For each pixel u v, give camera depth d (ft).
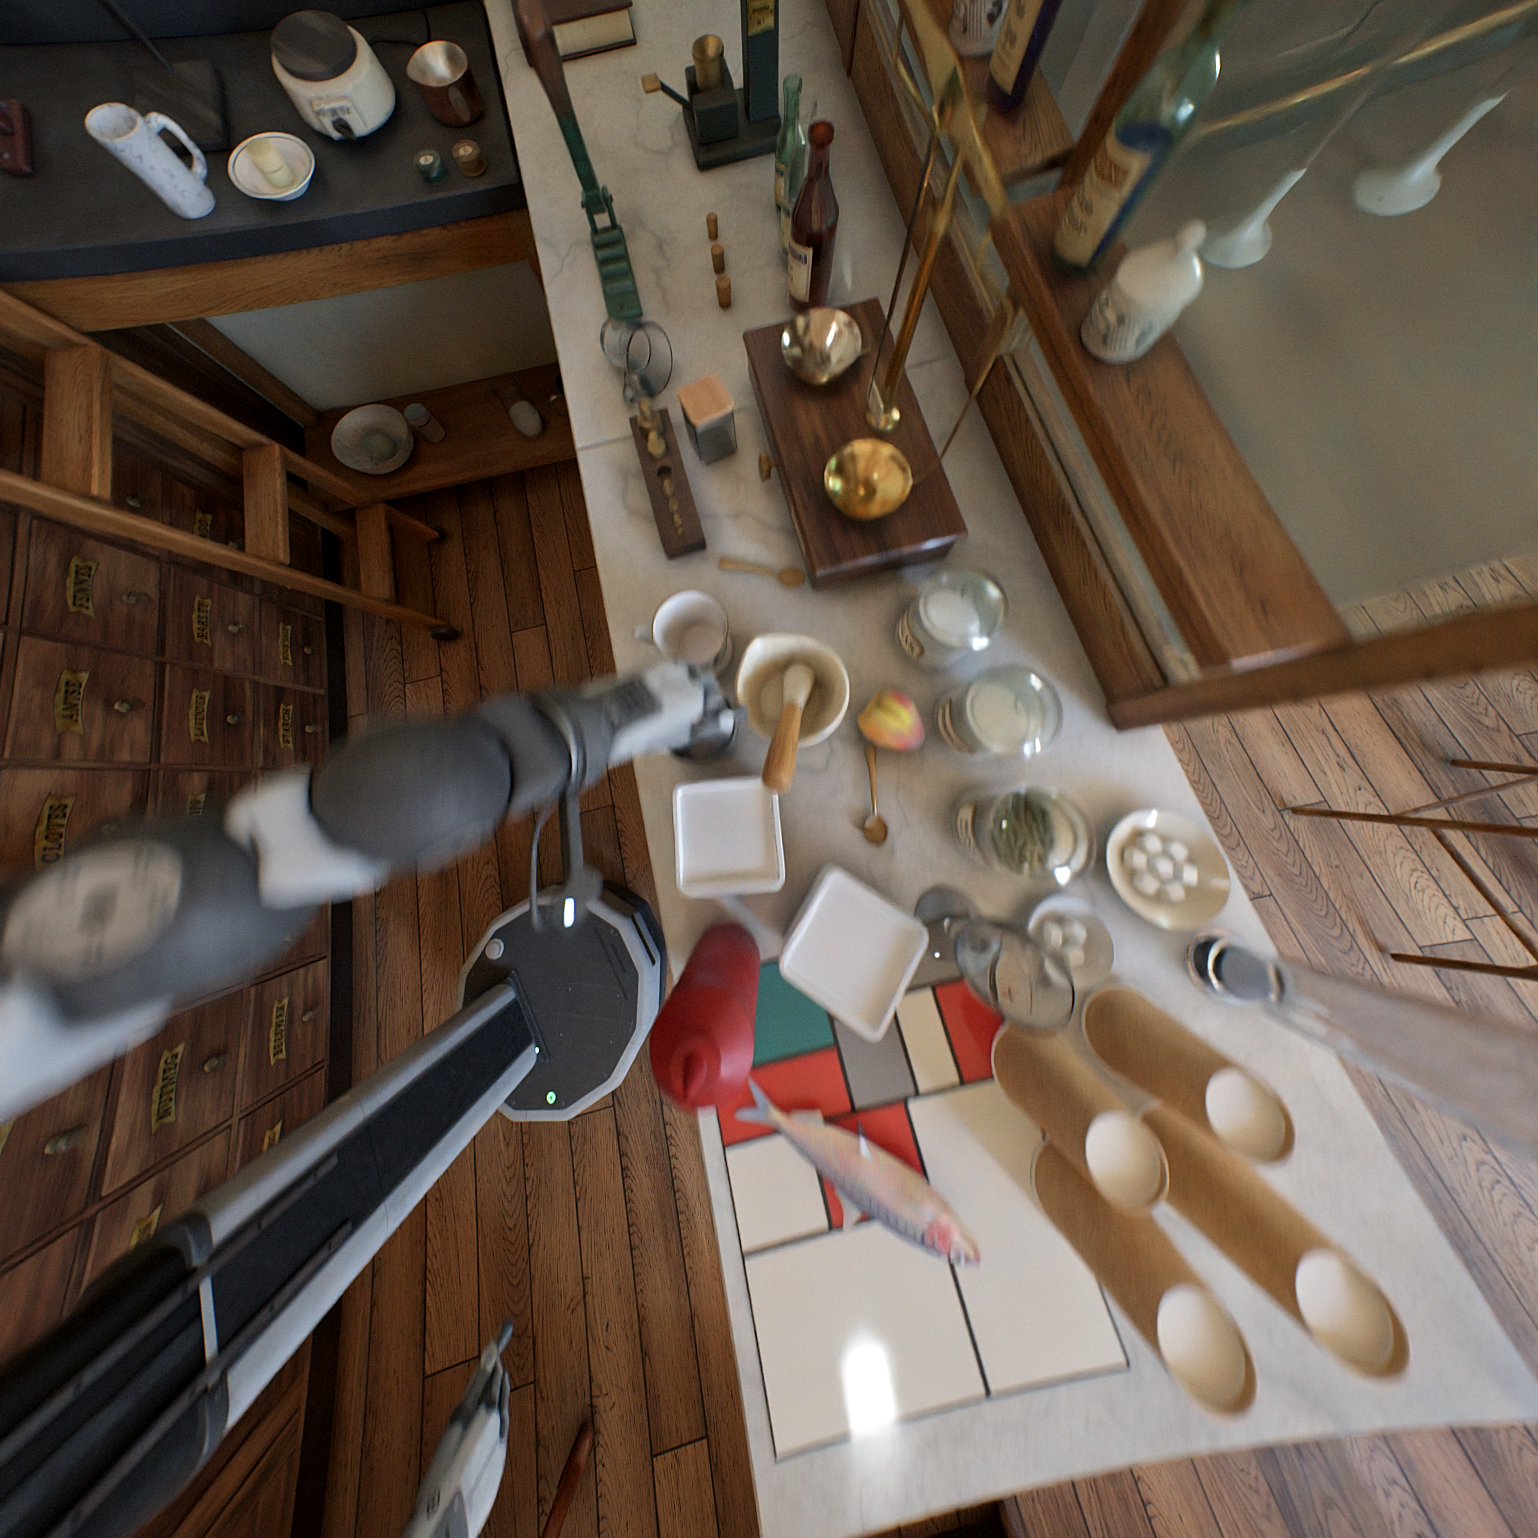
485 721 0.722
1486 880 4.329
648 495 2.121
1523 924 4.251
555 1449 3.747
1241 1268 1.244
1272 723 4.687
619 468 2.161
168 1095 3.182
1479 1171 3.908
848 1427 1.395
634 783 4.820
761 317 2.322
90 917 0.449
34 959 0.432
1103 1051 1.506
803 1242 1.480
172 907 0.467
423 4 3.184
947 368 2.203
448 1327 3.922
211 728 3.813
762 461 1.937
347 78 2.782
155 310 3.211
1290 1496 3.582
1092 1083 1.309
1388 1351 1.136
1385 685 1.046
